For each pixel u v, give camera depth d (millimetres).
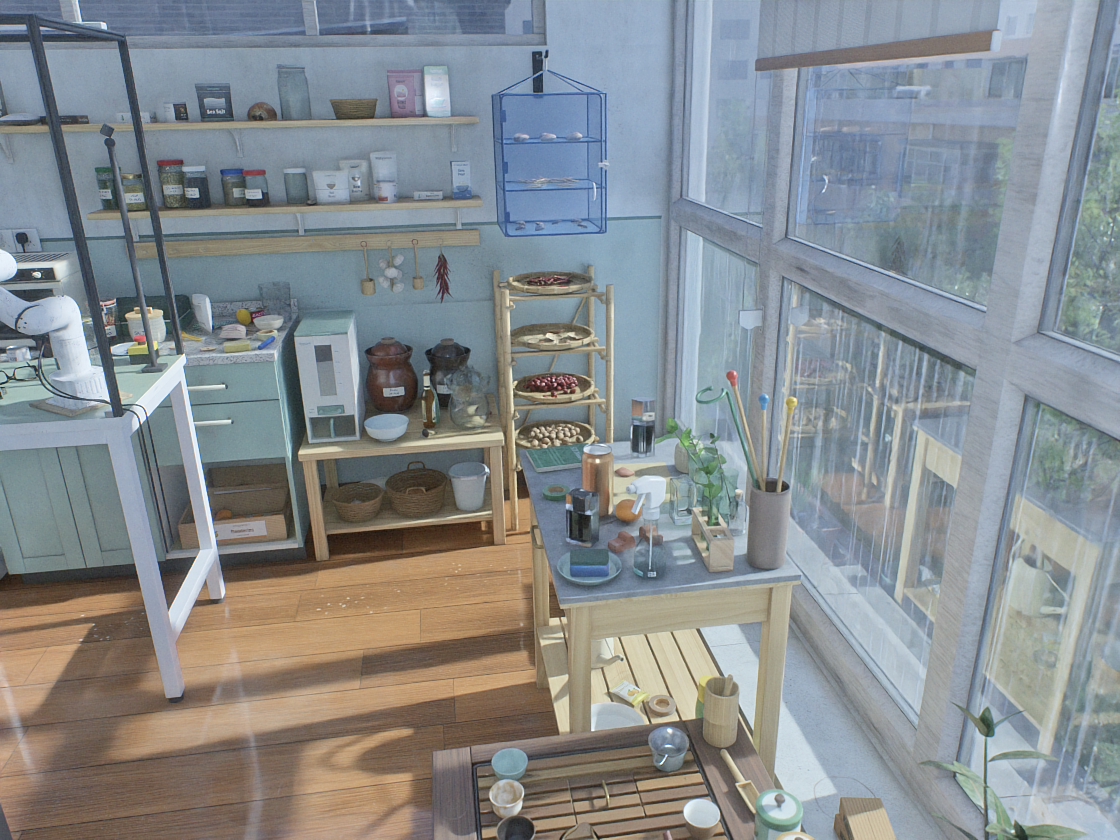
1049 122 1351
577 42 3273
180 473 3381
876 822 1739
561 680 2242
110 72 3063
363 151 3291
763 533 1687
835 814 1811
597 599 1645
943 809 1801
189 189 3085
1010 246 1464
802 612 2469
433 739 2355
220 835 2058
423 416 3299
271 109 3050
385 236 3397
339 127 3247
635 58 3327
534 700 2501
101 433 2200
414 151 3320
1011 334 1478
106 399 2279
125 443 2221
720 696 1601
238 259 3359
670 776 1583
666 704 2147
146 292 3349
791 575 1698
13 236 3196
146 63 3071
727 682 1577
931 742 1828
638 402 2210
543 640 2409
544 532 1880
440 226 3437
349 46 3203
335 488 3649
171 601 3031
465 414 3458
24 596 3078
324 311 3337
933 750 1822
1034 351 1426
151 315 2997
